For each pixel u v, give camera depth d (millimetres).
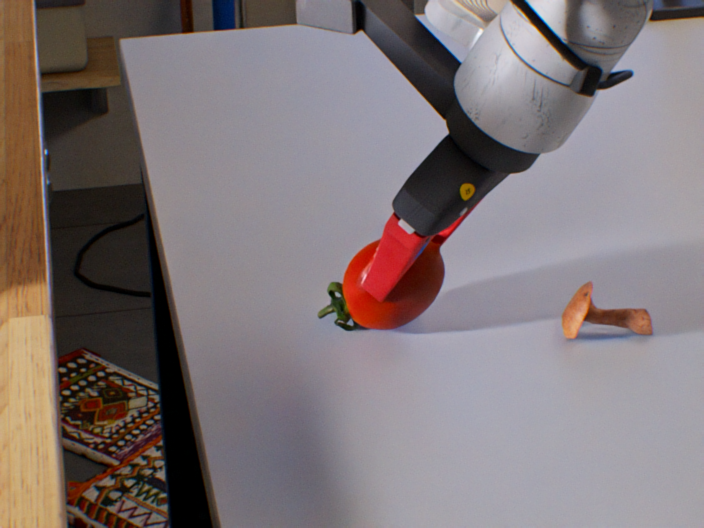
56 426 909
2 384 945
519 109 959
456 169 996
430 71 1010
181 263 1216
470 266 1205
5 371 957
